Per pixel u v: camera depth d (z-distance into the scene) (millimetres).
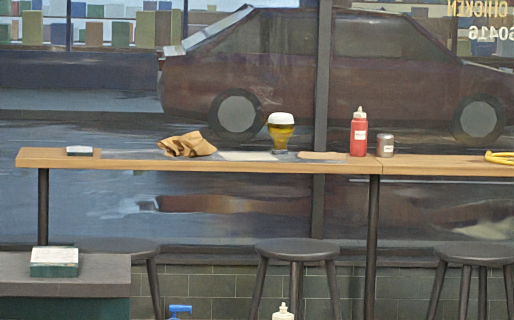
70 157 5564
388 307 6100
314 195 6090
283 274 6039
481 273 5647
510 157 5966
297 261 5336
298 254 5329
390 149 5843
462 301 5397
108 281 2985
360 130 5817
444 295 6114
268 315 6060
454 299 6120
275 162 5604
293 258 5329
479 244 5626
